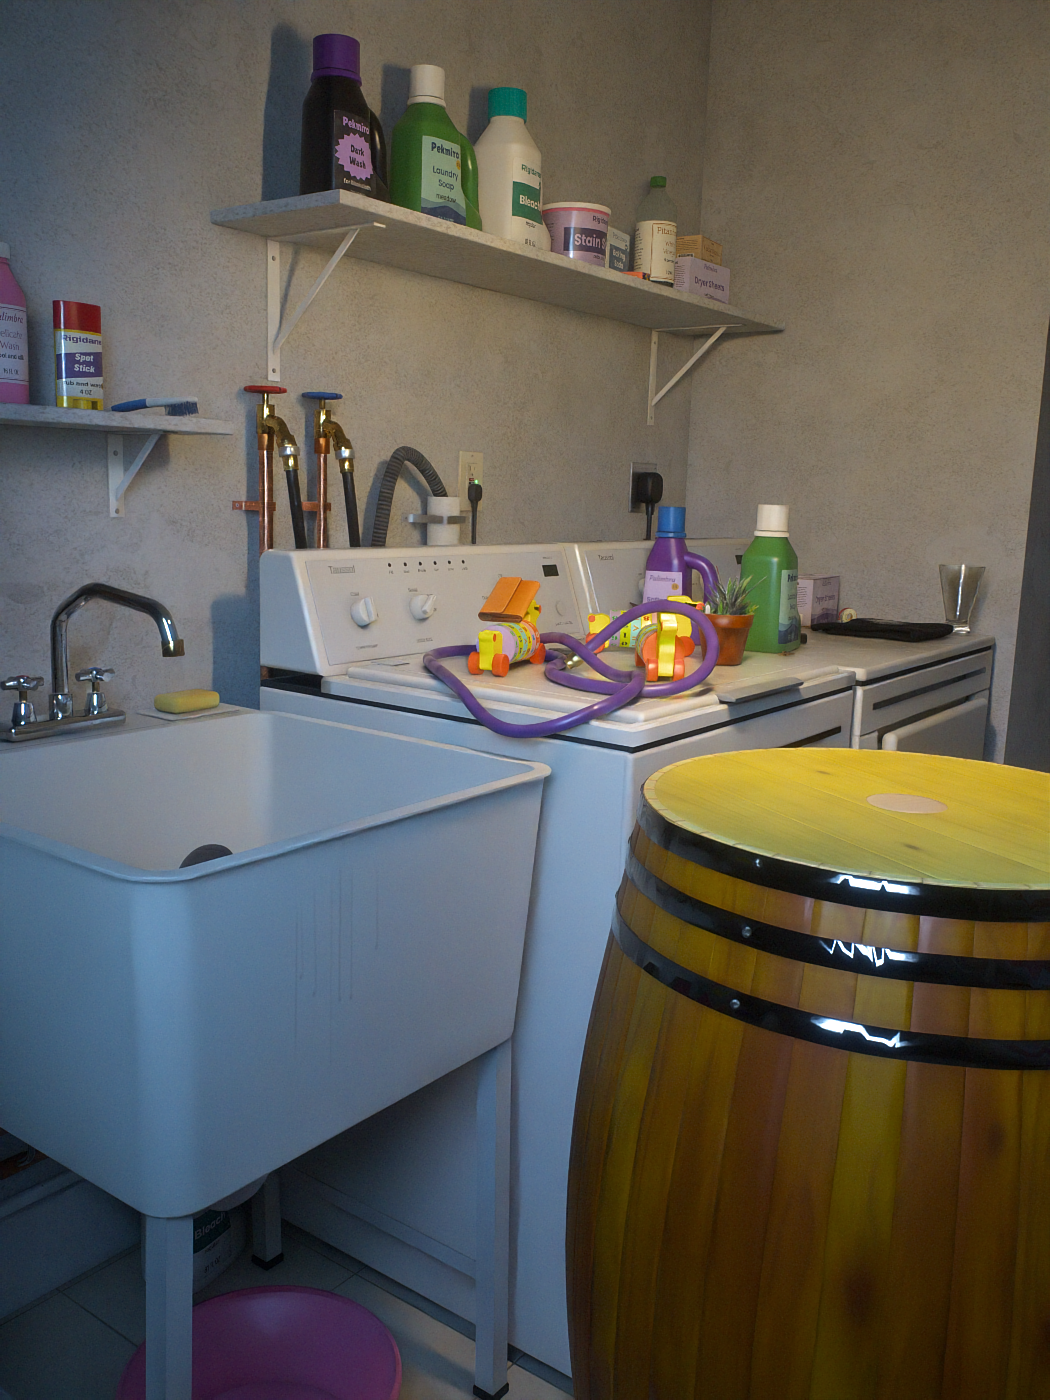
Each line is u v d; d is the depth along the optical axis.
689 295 2.397
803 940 0.969
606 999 1.171
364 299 2.067
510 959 1.462
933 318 2.616
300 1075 1.198
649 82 2.665
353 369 2.068
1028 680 2.721
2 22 1.514
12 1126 1.238
